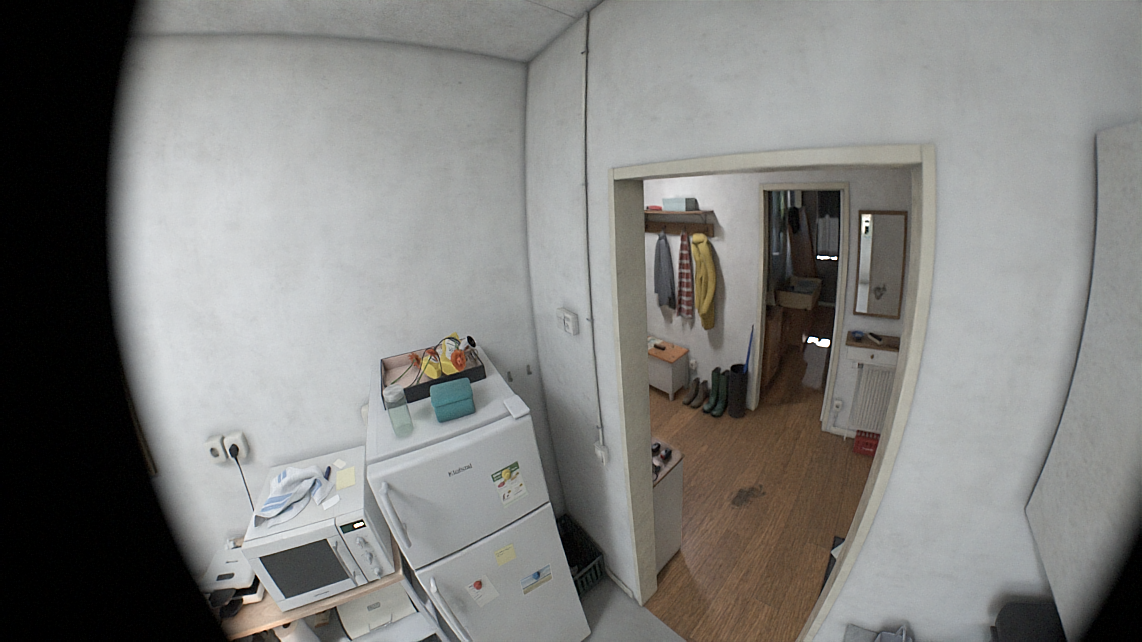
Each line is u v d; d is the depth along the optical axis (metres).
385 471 0.417
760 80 0.613
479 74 1.190
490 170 1.271
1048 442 0.163
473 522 0.576
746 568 1.238
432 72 1.006
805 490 1.733
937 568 0.272
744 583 1.140
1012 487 0.200
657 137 0.823
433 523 0.481
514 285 1.376
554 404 1.392
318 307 0.628
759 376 2.889
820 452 2.075
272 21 0.359
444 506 0.519
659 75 0.806
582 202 1.049
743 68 0.638
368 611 0.344
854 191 2.172
